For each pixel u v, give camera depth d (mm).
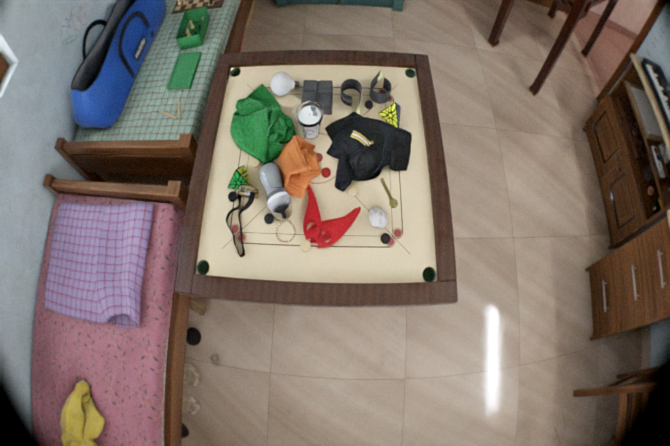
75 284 1050
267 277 984
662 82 1078
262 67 1301
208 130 1165
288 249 1018
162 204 1215
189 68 1463
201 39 1508
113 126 1366
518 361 1338
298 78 1273
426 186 1093
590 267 1423
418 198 1077
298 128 1184
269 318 1465
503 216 1636
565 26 1455
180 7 1667
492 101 1929
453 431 1230
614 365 1241
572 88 2005
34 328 973
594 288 1358
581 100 1964
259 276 985
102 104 1241
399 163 1122
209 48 1524
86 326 1001
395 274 983
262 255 1011
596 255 1518
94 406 860
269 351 1406
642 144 1344
